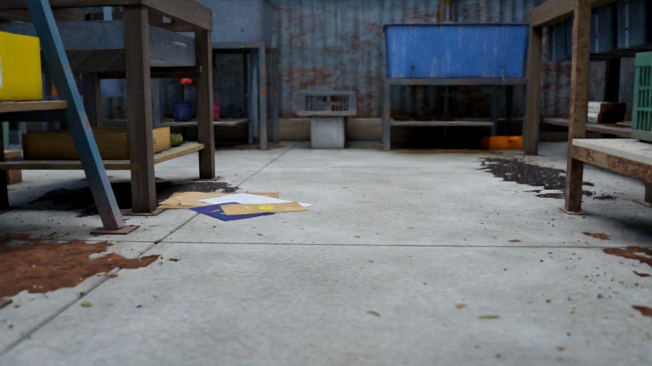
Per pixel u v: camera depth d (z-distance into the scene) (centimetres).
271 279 102.5
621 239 128.5
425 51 324.9
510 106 367.0
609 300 90.5
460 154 310.1
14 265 109.6
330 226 143.3
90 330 80.0
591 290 95.3
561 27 273.1
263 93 332.7
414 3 381.1
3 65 115.8
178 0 178.2
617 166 126.1
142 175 156.7
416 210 162.3
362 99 393.3
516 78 324.9
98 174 136.0
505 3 378.0
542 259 113.6
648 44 192.1
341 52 389.4
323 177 227.0
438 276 103.6
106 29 157.0
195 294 94.8
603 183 208.9
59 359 71.0
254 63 355.3
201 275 104.8
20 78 121.8
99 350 73.7
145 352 73.2
